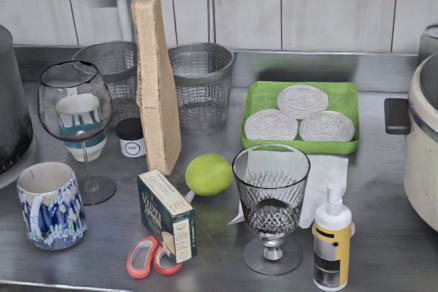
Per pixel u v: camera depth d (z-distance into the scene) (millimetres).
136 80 1334
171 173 1170
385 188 1104
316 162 1166
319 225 878
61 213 997
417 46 1297
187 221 942
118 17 1364
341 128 1188
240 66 1366
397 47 1305
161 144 1113
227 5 1313
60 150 1246
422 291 923
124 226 1066
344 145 1168
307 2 1284
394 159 1166
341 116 1230
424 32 1164
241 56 1354
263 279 958
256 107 1324
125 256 1011
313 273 961
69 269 996
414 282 937
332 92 1337
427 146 917
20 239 1055
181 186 1139
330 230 871
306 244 1010
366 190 1103
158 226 982
